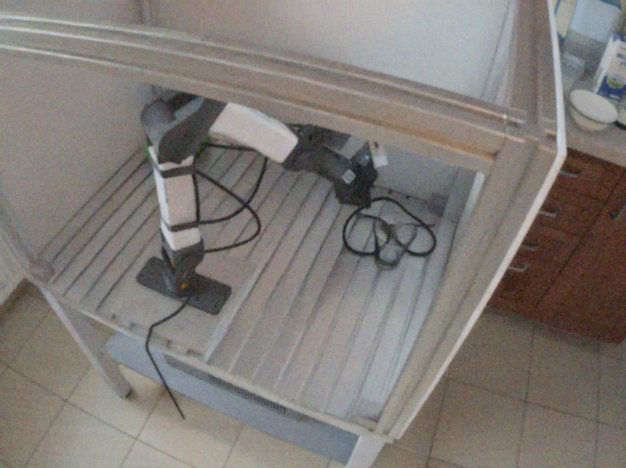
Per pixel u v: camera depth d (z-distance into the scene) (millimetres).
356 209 1132
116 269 986
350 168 920
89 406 1472
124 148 1195
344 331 911
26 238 903
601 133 1085
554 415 1502
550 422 1485
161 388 1537
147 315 897
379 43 914
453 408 1526
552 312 1590
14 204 889
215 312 898
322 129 818
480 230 379
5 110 789
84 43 399
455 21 818
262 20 976
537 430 1467
